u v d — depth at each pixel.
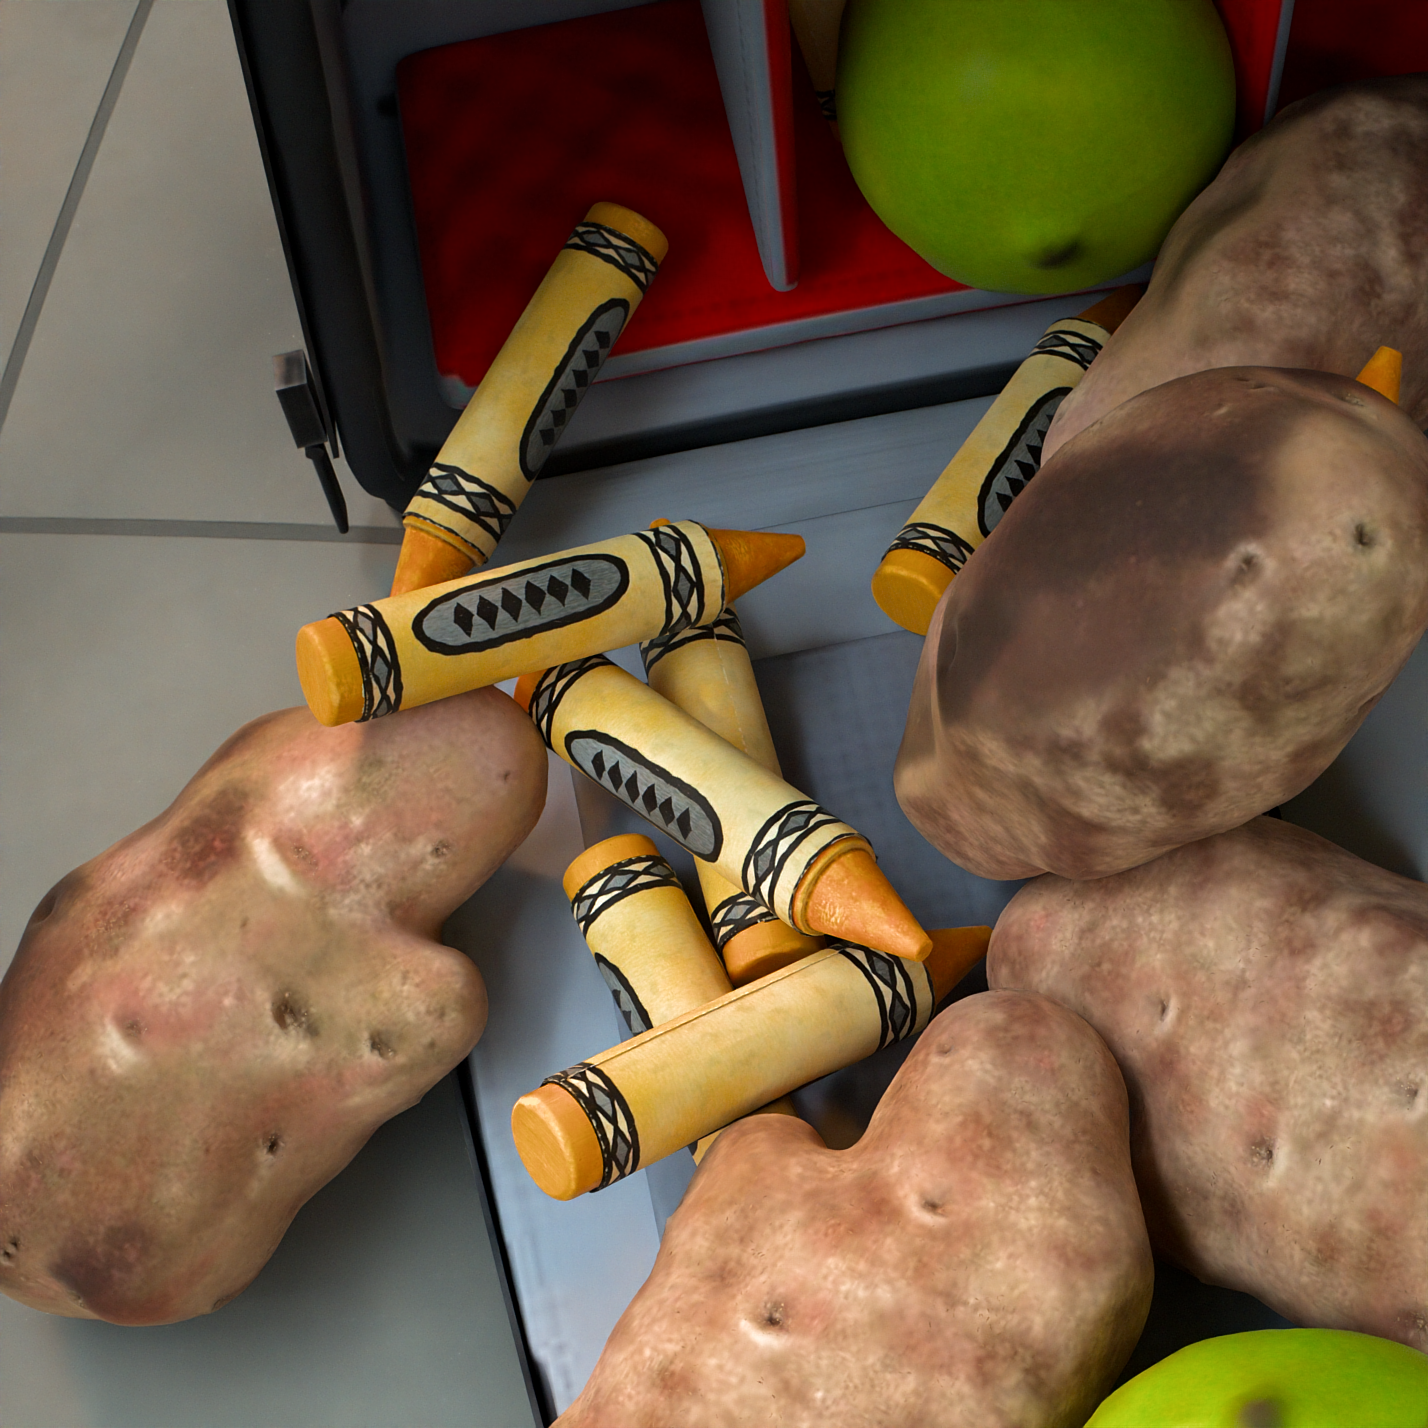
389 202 0.428
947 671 0.310
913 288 0.411
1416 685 0.362
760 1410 0.305
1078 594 0.289
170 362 0.438
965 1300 0.309
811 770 0.386
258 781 0.355
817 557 0.403
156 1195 0.350
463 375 0.404
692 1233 0.323
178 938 0.346
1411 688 0.362
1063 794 0.306
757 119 0.362
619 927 0.360
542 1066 0.376
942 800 0.336
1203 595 0.278
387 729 0.350
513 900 0.384
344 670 0.334
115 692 0.417
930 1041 0.330
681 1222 0.326
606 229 0.388
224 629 0.421
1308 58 0.423
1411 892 0.329
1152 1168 0.342
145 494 0.429
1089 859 0.320
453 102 0.418
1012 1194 0.315
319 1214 0.392
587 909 0.363
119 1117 0.346
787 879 0.342
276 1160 0.359
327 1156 0.366
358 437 0.394
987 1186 0.315
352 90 0.413
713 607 0.364
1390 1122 0.314
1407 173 0.356
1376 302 0.353
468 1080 0.378
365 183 0.412
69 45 0.462
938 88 0.353
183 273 0.444
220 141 0.454
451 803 0.351
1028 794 0.312
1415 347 0.363
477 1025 0.361
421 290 0.412
